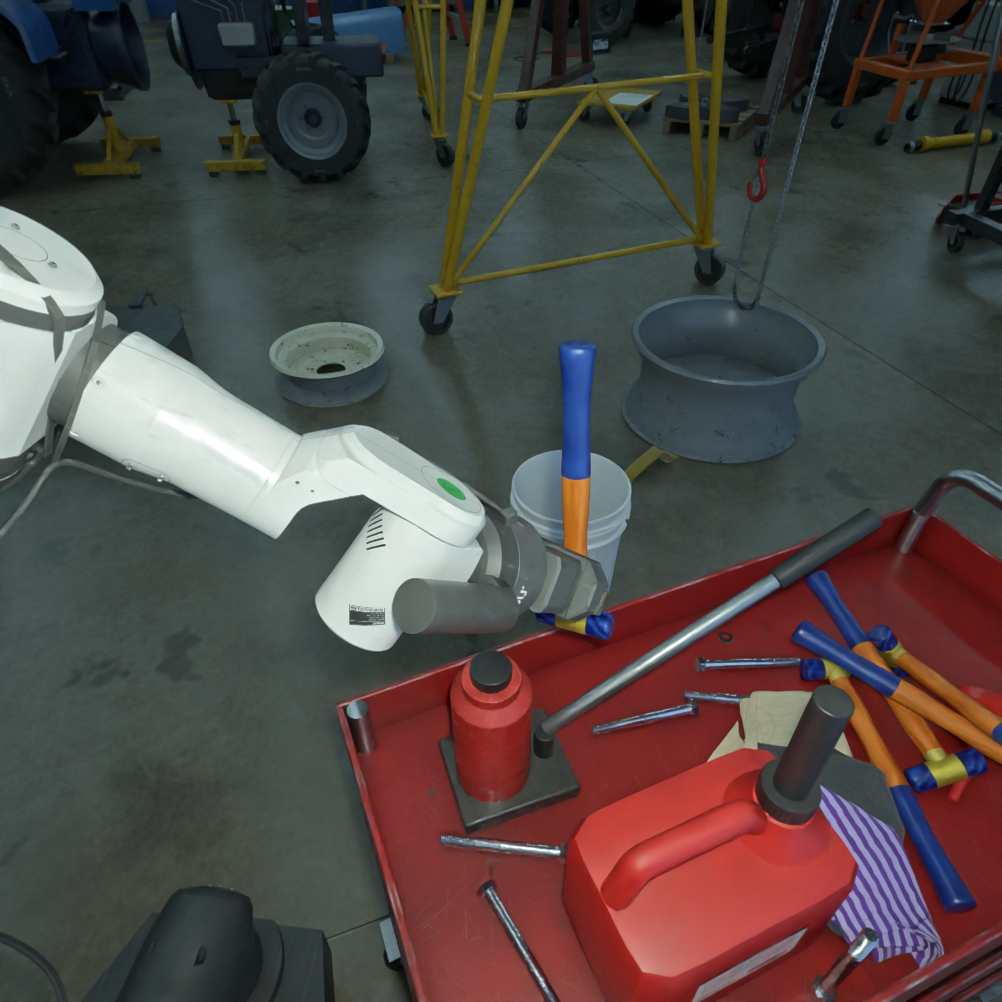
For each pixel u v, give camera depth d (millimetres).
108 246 3988
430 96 4968
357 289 3567
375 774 819
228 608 1953
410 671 1788
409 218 4361
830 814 738
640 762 829
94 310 367
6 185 4639
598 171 5084
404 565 448
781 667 931
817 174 4955
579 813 783
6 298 325
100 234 4126
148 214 4392
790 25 5003
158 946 1012
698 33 9538
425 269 3760
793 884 585
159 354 405
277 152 4696
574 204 4546
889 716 876
